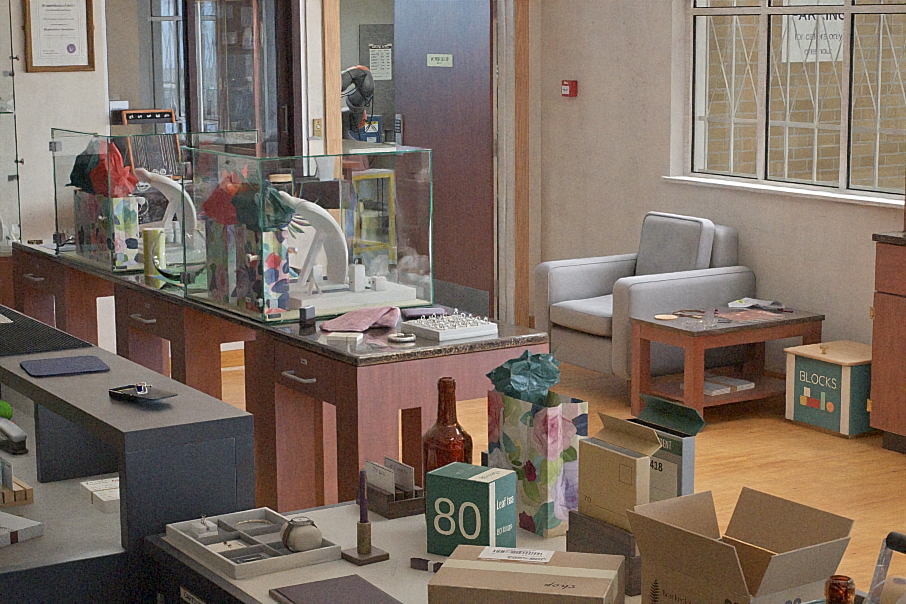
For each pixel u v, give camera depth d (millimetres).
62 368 3434
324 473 5685
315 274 5333
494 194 9777
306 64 8890
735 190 8342
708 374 8598
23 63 8098
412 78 10385
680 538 2355
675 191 8732
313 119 8929
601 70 9170
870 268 7624
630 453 2639
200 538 2852
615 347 7876
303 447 4904
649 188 8911
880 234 6945
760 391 7651
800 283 8013
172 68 8534
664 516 2505
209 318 5393
